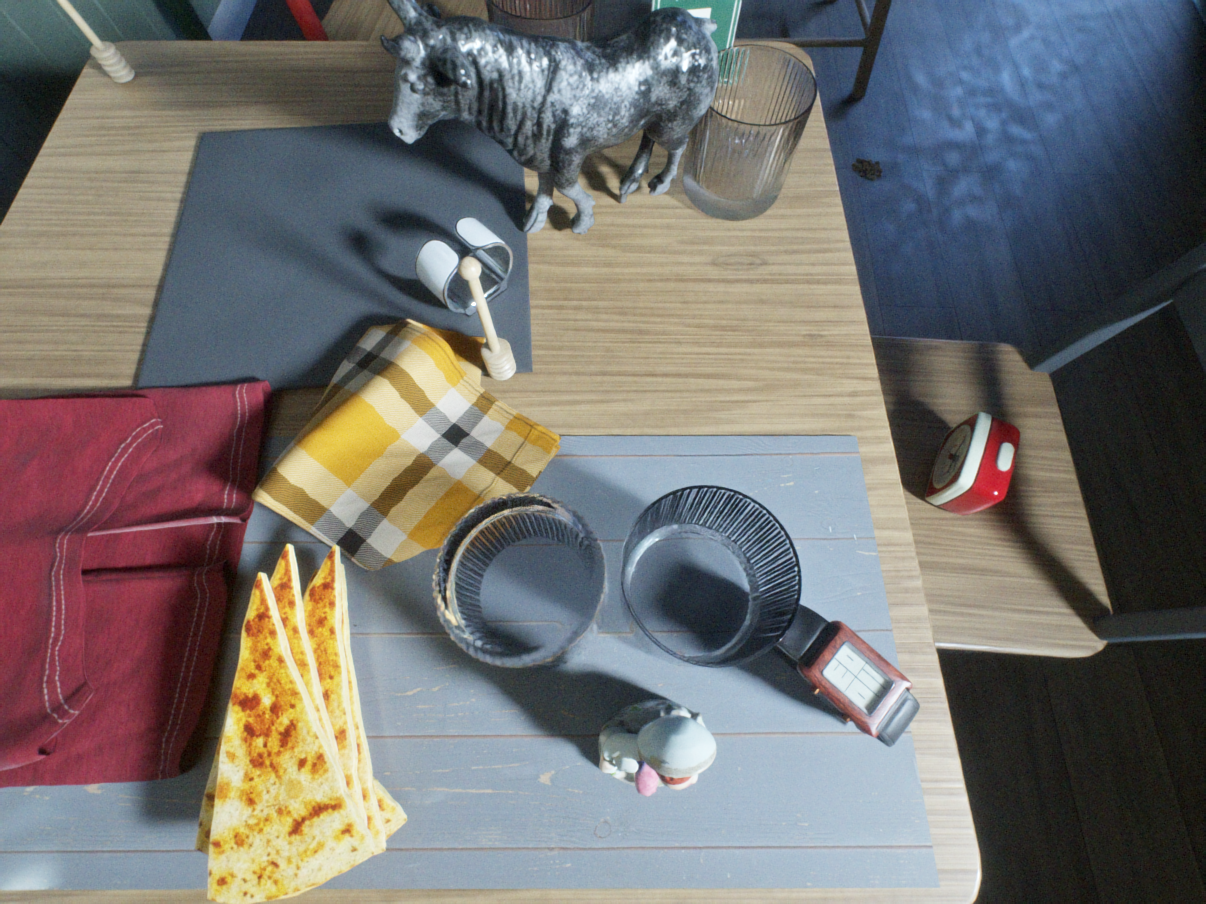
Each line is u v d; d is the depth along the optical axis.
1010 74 1.637
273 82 0.515
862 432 0.383
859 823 0.295
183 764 0.303
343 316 0.413
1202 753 0.973
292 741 0.269
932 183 1.475
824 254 0.441
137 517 0.350
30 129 1.105
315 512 0.337
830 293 0.426
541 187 0.412
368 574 0.344
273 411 0.388
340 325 0.410
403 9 0.267
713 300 0.424
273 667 0.279
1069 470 0.686
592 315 0.418
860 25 1.721
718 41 0.449
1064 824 0.933
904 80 1.626
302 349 0.402
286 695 0.276
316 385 0.391
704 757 0.213
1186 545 1.111
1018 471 0.686
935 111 1.578
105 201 0.460
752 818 0.296
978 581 0.635
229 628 0.332
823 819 0.296
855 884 0.285
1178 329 1.303
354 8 1.025
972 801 0.945
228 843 0.257
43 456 0.363
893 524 0.358
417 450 0.357
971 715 0.995
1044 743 0.979
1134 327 1.305
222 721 0.313
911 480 0.681
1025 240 1.403
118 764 0.301
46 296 0.424
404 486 0.345
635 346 0.408
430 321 0.411
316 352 0.401
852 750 0.308
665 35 0.323
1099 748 0.976
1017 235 1.409
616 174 0.473
